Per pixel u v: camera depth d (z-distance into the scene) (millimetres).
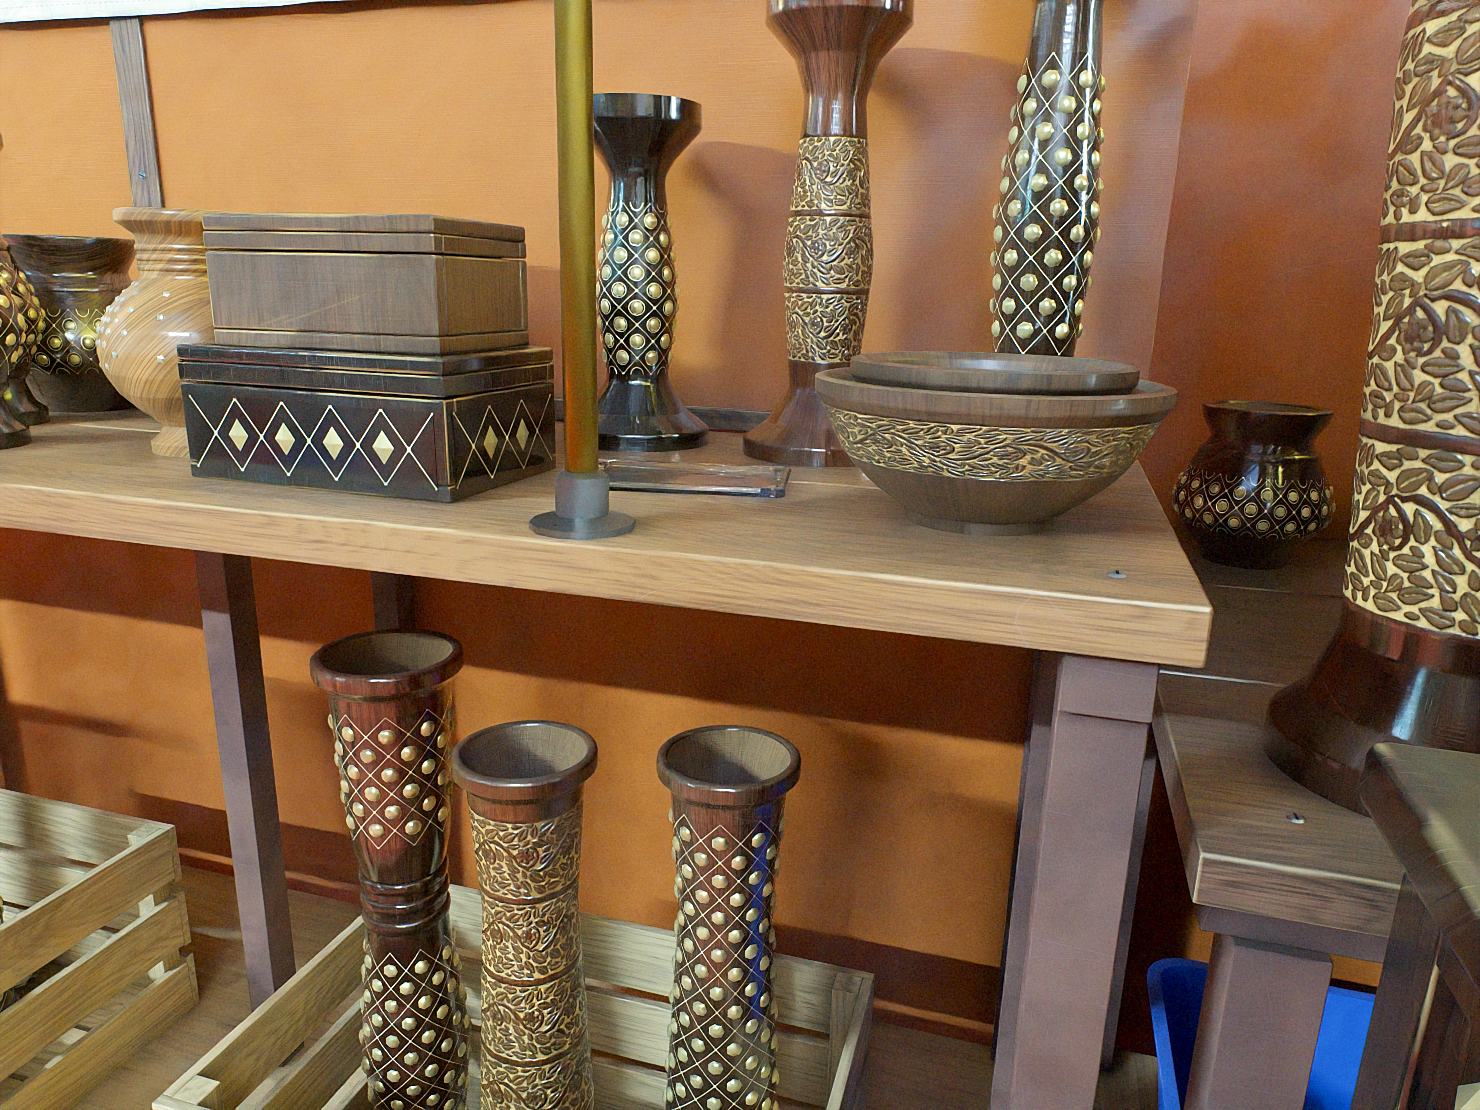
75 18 772
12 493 473
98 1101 979
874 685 1052
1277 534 733
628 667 1133
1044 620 347
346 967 888
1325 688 433
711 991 703
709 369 696
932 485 398
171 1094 711
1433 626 391
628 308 604
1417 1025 304
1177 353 890
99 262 697
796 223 569
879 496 494
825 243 561
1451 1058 295
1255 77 822
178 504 446
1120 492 519
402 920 783
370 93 718
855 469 566
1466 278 359
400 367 445
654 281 603
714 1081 719
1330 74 807
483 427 473
